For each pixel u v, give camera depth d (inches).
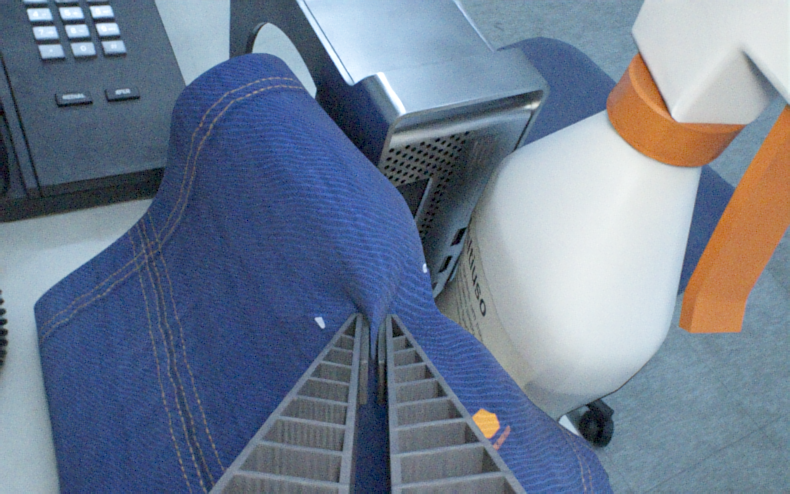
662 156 7.48
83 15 16.35
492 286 9.76
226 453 9.46
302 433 5.25
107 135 15.26
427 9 11.15
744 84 6.76
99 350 11.60
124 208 15.73
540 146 9.25
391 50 10.39
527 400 8.93
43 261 14.59
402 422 5.58
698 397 51.69
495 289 9.67
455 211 11.76
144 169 15.14
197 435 9.76
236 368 9.37
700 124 7.16
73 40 16.07
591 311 8.44
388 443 5.34
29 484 12.21
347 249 8.01
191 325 10.34
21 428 12.68
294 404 5.67
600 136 8.04
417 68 9.48
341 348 7.20
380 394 6.84
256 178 8.98
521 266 8.96
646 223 8.00
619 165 7.84
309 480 4.44
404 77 9.32
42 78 15.45
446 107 9.24
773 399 53.02
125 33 16.56
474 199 11.73
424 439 5.24
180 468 9.88
